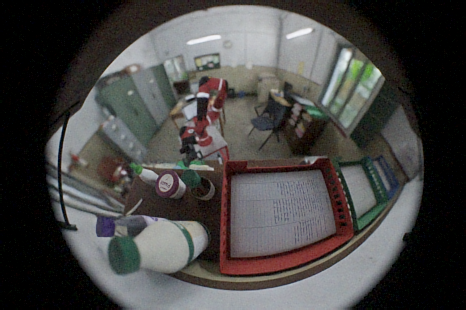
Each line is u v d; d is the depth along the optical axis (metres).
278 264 0.102
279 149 1.923
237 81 3.193
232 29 1.534
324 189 0.210
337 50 0.453
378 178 0.138
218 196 0.238
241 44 1.987
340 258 0.053
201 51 2.114
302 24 0.664
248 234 0.169
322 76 0.949
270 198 0.217
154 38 1.220
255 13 1.024
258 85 3.055
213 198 0.235
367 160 0.206
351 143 0.714
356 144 0.582
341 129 0.862
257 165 0.820
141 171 0.176
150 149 2.088
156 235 0.064
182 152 0.478
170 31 1.226
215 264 0.128
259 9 0.877
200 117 0.652
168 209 0.209
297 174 0.249
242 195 0.226
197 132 0.667
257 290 0.053
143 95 1.649
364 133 0.470
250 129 2.317
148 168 0.290
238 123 2.478
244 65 2.644
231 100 3.445
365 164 0.227
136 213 0.183
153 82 1.856
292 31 1.037
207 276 0.083
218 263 0.134
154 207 0.206
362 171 0.219
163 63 2.202
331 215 0.160
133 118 1.504
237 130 2.307
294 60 1.524
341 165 0.259
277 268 0.091
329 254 0.081
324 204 0.184
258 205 0.209
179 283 0.050
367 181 0.186
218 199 0.233
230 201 0.226
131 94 1.263
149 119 2.075
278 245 0.146
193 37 1.629
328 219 0.156
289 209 0.195
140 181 0.255
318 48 0.726
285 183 0.237
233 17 1.175
